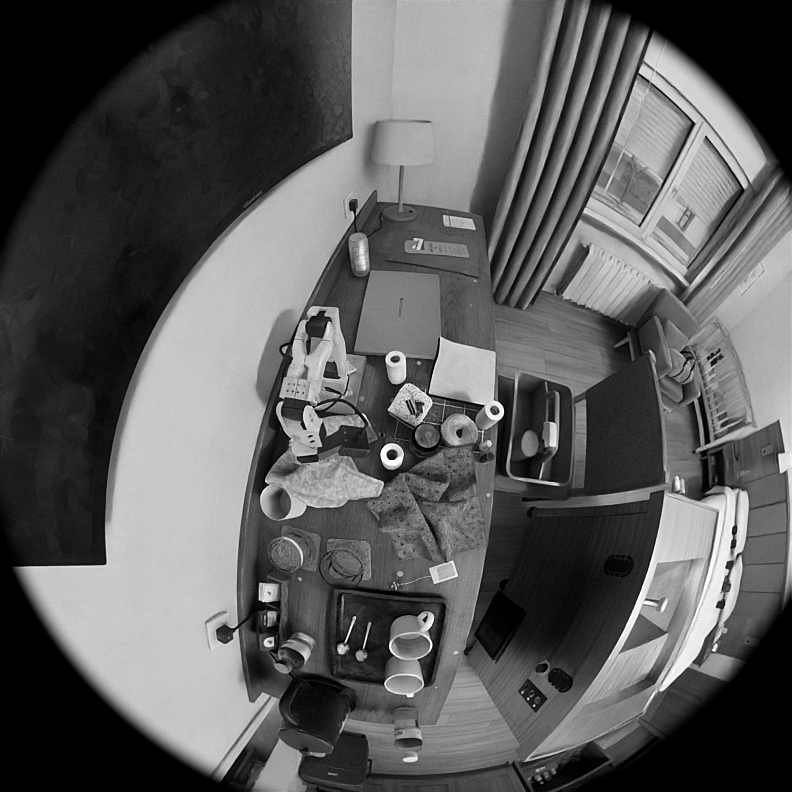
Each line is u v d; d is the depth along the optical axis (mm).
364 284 752
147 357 178
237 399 398
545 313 1770
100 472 76
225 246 272
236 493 398
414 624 348
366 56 241
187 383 262
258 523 450
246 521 403
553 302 1835
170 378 226
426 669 323
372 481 477
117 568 73
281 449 539
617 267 1203
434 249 831
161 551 166
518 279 1509
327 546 456
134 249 88
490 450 565
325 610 391
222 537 330
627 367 637
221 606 260
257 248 356
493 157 918
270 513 406
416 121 569
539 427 801
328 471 451
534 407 883
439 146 918
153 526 167
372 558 456
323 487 426
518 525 1160
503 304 1764
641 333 1306
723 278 552
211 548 289
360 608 399
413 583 436
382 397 604
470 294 757
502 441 856
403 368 570
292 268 507
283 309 516
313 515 485
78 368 56
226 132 109
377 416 585
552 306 1813
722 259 476
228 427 375
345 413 573
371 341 646
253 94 92
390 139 547
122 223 61
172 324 213
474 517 498
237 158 155
